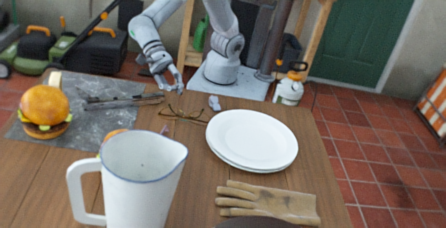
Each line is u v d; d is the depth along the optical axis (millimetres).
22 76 2302
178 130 956
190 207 752
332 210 822
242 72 1533
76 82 1039
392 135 2614
